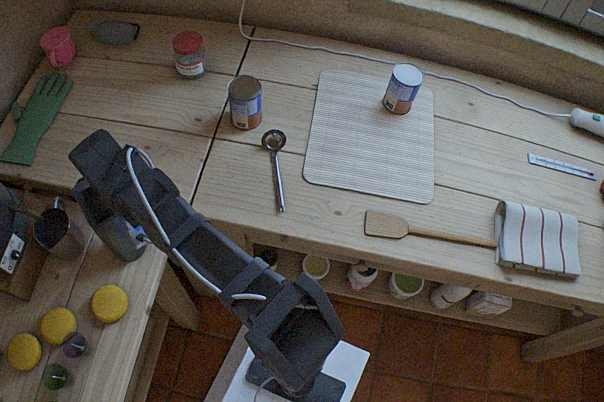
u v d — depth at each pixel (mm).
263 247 1608
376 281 1553
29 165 985
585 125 1003
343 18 1098
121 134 1020
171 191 489
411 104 1009
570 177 973
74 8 1248
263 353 391
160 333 1461
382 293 1535
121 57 1127
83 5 1233
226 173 973
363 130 1015
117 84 1086
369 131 1014
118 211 566
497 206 922
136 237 628
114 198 528
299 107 1047
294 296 414
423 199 941
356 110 1039
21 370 831
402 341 1659
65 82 1096
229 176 970
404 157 985
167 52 1130
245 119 980
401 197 943
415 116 1034
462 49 1078
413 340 1660
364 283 1437
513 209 877
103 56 1132
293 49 1130
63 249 885
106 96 1070
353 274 1432
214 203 943
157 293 1173
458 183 963
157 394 1583
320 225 921
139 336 899
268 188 957
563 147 1011
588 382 1556
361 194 951
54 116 1040
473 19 976
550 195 952
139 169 539
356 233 914
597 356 1599
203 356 1643
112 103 1060
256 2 1105
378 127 1019
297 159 987
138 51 1135
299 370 440
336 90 1065
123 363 864
